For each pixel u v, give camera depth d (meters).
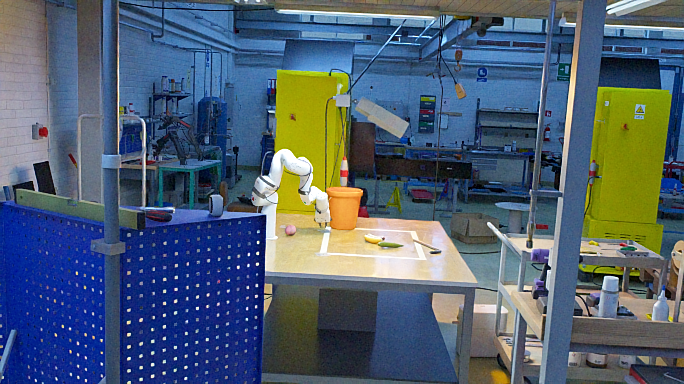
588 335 2.414
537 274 6.690
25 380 2.193
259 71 14.014
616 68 6.936
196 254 2.020
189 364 2.062
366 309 4.141
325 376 3.486
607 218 6.558
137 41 8.012
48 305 2.076
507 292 3.985
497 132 14.031
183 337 2.033
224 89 13.106
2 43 5.047
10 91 5.198
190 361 2.063
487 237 8.035
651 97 6.338
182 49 9.838
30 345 2.155
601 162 6.580
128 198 7.994
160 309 1.964
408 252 3.968
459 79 13.889
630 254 3.851
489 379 4.082
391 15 6.121
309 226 4.604
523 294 2.870
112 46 1.703
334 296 4.133
